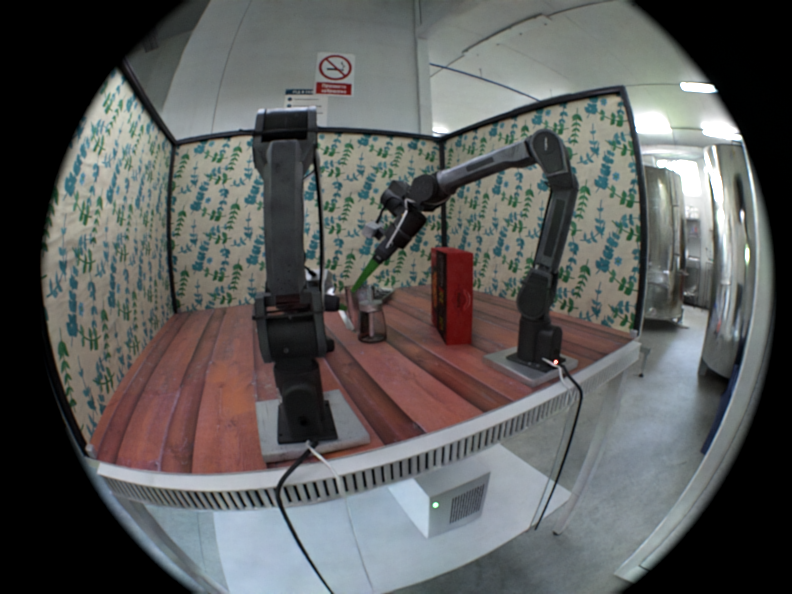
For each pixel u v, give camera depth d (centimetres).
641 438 135.9
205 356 66.2
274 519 82.3
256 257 120.6
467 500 82.1
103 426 27.2
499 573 74.7
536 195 102.3
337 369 63.3
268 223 34.7
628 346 66.1
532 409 46.9
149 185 72.3
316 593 51.1
